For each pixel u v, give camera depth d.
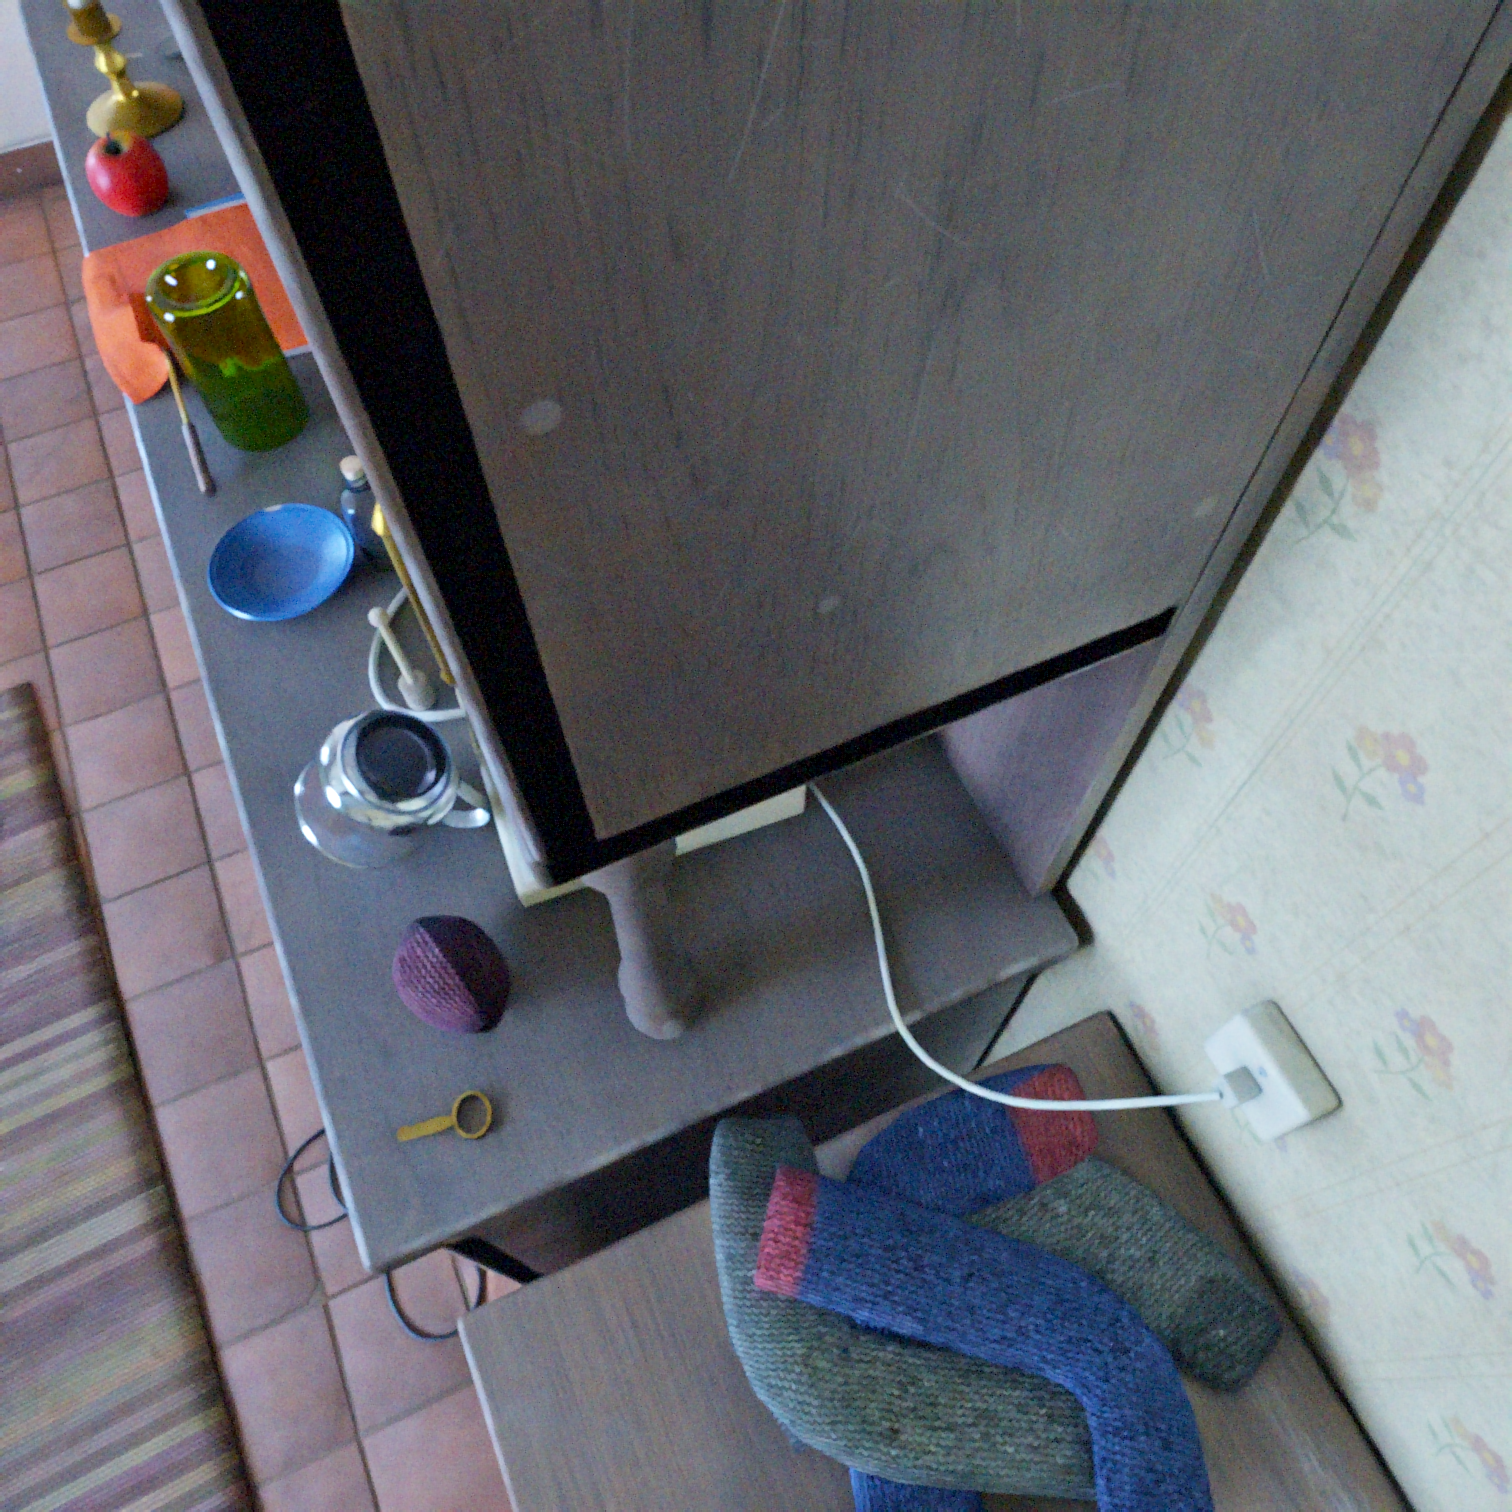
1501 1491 0.584
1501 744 0.407
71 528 2.090
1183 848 0.637
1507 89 0.320
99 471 2.152
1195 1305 0.709
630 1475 0.682
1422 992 0.496
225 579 0.901
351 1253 1.530
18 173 2.475
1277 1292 0.736
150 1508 1.394
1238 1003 0.645
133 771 1.862
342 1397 1.453
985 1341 0.663
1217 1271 0.719
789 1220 0.669
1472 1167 0.509
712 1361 0.709
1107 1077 0.787
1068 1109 0.748
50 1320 1.489
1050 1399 0.668
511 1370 0.708
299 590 0.908
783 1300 0.661
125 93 1.166
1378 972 0.519
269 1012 1.679
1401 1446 0.662
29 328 2.324
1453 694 0.419
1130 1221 0.728
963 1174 0.718
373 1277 1.518
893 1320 0.658
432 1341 1.478
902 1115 0.735
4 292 2.373
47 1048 1.650
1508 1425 0.557
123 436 2.191
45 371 2.270
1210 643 0.543
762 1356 0.645
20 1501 1.398
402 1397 1.452
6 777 1.851
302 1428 1.437
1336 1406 0.697
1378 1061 0.544
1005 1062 0.792
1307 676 0.488
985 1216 0.730
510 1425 0.694
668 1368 0.708
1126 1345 0.673
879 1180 0.710
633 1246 0.740
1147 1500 0.631
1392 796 0.468
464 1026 0.718
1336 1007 0.559
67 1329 1.484
